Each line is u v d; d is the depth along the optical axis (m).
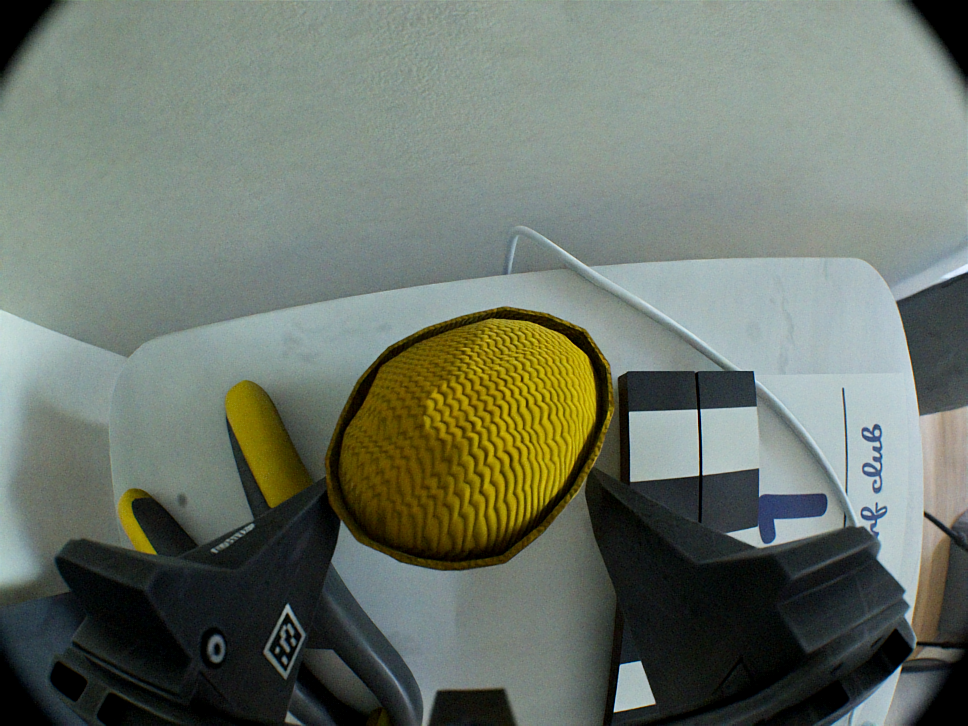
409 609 0.139
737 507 0.134
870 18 0.065
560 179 0.202
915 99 0.096
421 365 0.109
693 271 0.167
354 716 0.121
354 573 0.141
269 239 0.211
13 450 0.165
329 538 0.105
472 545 0.096
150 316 0.264
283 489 0.125
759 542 0.141
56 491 0.207
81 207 0.125
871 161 0.163
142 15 0.059
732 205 0.236
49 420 0.215
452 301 0.162
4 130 0.057
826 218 0.250
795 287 0.168
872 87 0.103
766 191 0.216
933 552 0.782
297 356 0.157
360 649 0.116
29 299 0.170
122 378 0.153
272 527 0.082
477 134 0.161
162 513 0.134
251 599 0.066
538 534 0.097
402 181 0.187
